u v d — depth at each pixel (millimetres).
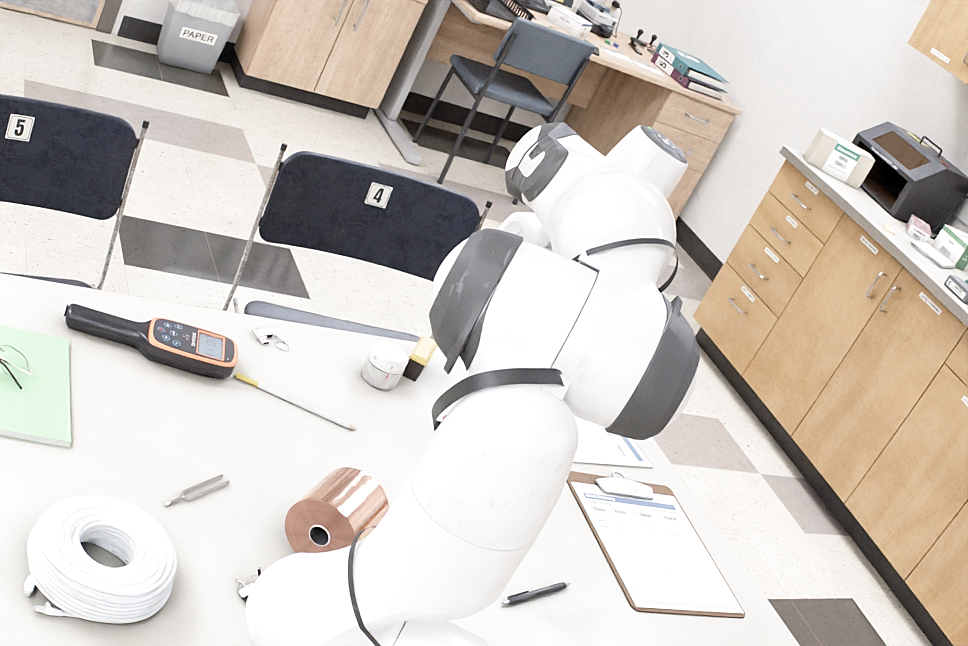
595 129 5581
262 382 1710
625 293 875
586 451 1950
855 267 3864
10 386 1417
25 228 3153
